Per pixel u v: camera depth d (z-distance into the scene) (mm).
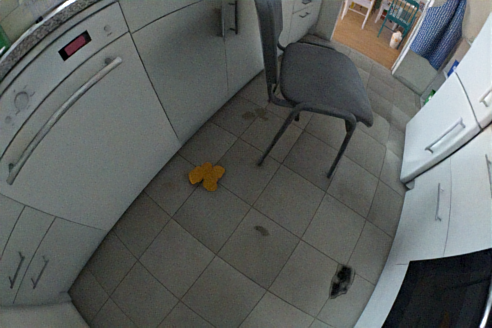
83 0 209
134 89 525
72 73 318
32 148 267
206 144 1091
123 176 693
